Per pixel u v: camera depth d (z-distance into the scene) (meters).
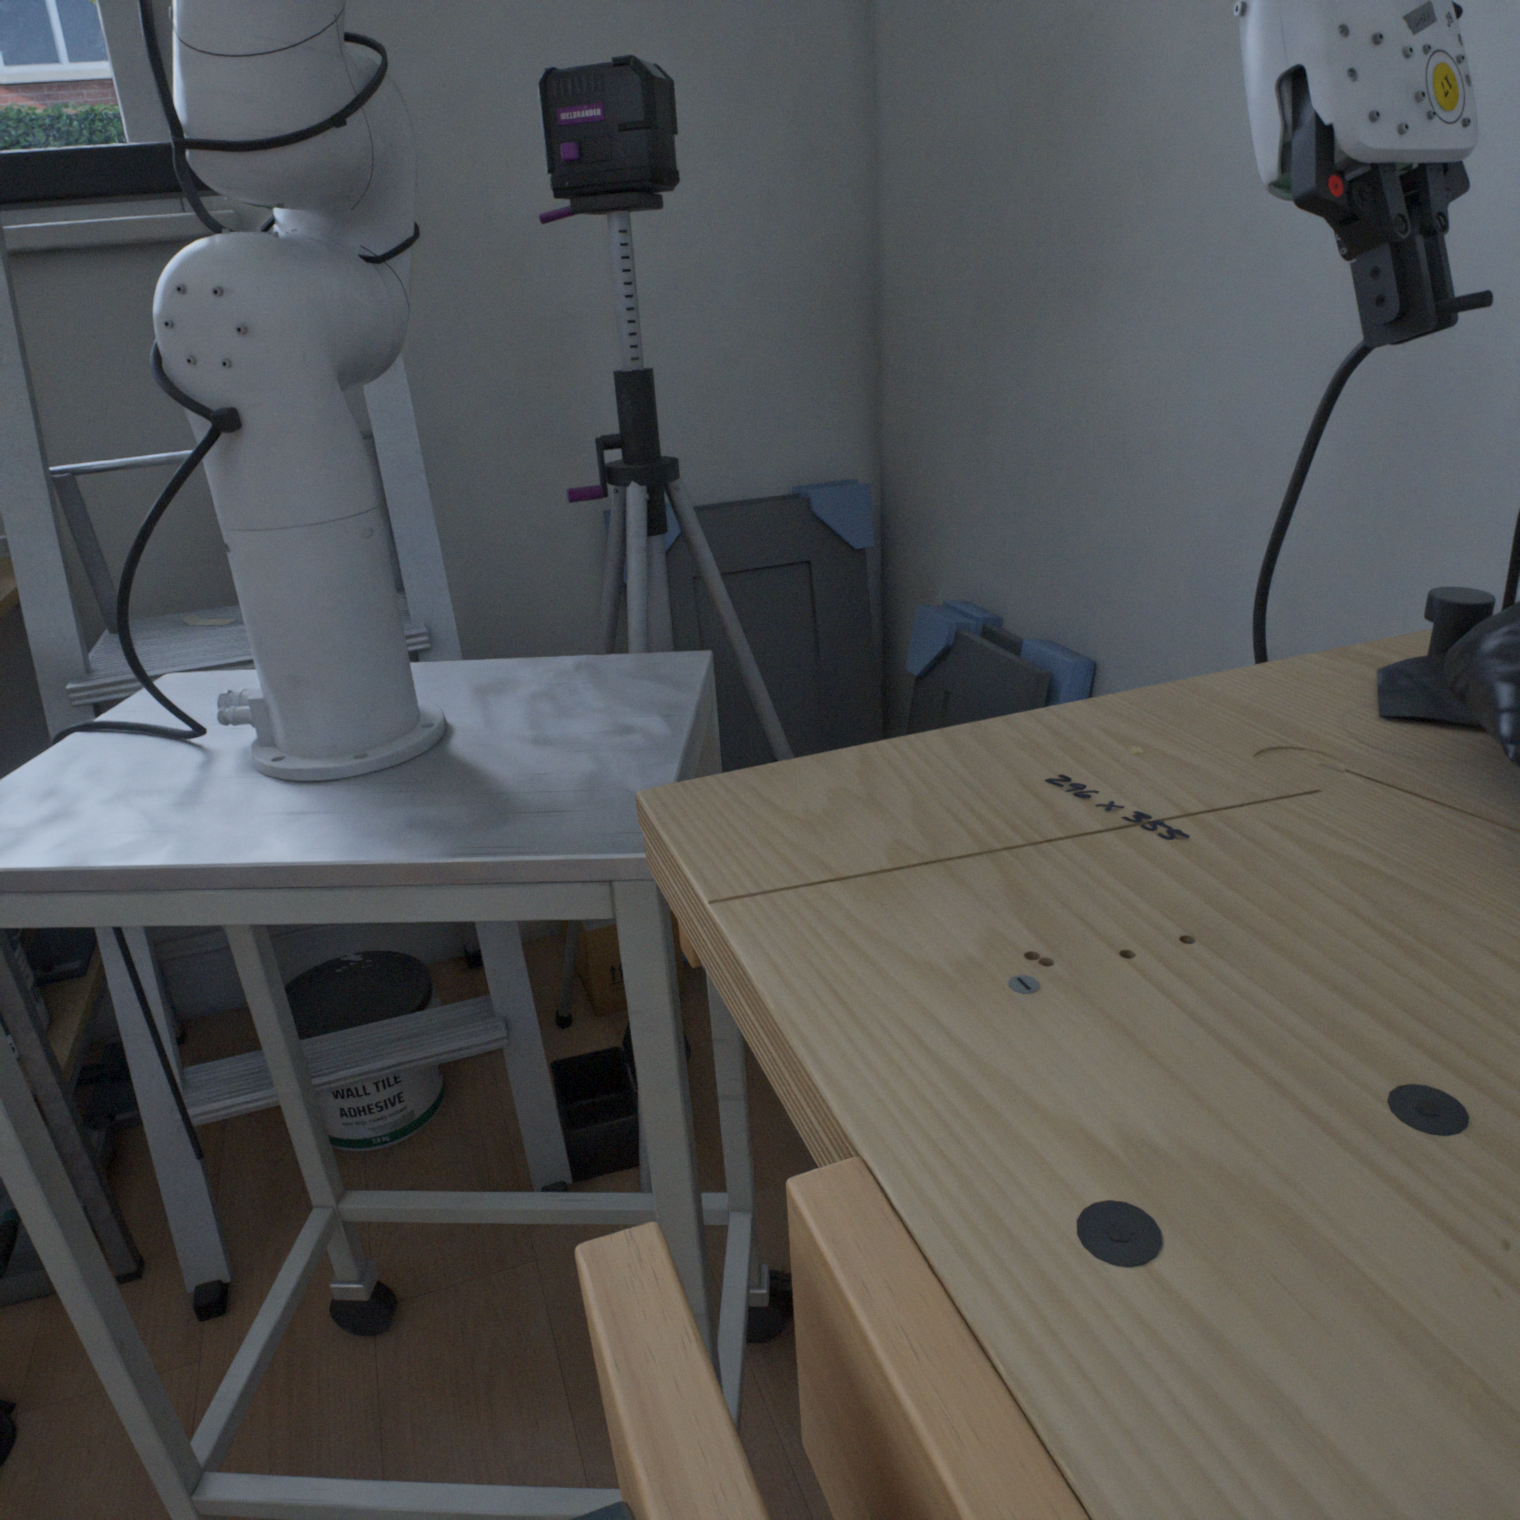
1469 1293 0.209
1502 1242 0.219
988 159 1.366
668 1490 0.185
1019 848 0.384
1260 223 0.986
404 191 0.662
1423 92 0.440
